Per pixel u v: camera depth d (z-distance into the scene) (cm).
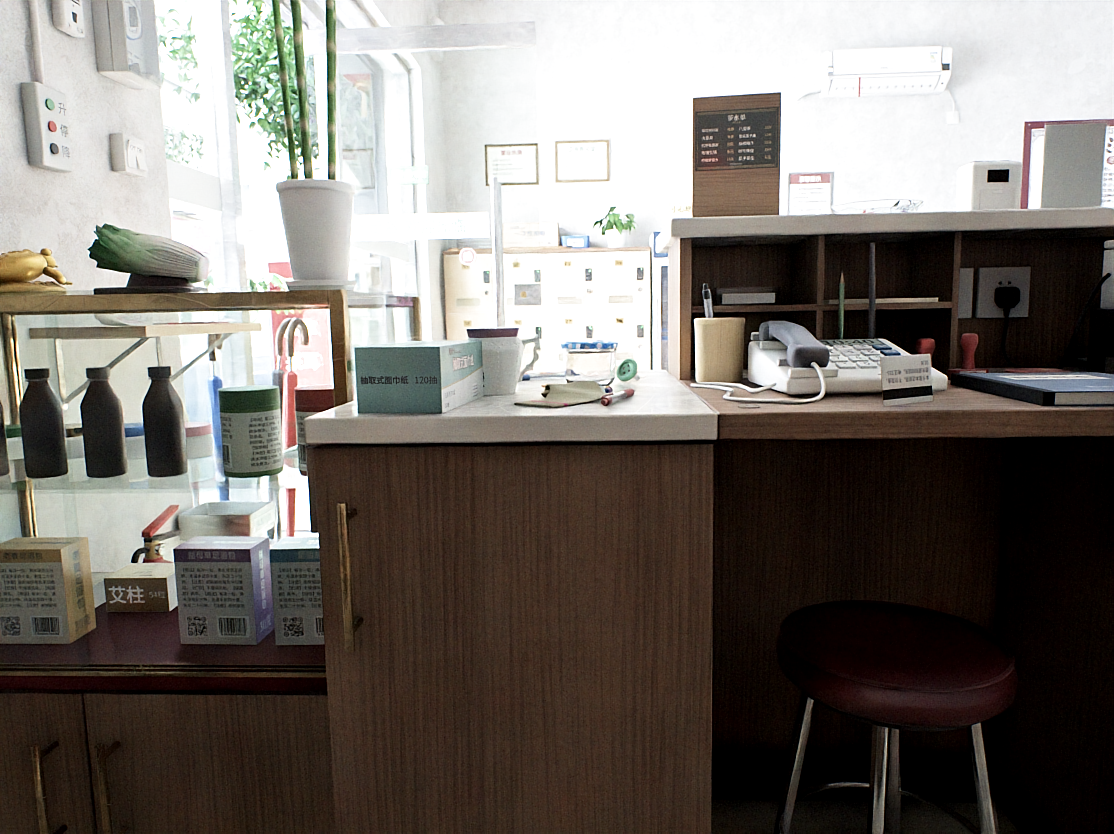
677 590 88.6
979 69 559.8
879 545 143.3
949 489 141.4
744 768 146.9
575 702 90.9
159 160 204.4
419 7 508.8
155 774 111.3
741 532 144.3
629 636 89.5
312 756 109.7
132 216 192.2
